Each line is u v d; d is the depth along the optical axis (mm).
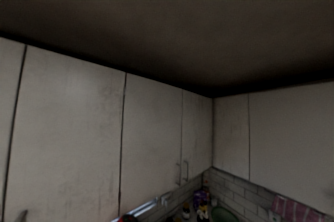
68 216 293
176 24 344
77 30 371
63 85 302
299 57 469
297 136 501
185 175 640
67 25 348
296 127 506
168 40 423
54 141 284
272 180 567
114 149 389
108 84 385
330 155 414
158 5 283
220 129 871
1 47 228
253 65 573
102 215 349
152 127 502
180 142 621
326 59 466
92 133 346
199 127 755
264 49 436
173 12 302
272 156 577
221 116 872
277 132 567
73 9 293
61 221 282
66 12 301
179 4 278
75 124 317
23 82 250
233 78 775
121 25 352
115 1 273
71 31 375
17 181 236
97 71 362
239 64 574
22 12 296
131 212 737
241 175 705
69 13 305
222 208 951
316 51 419
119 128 405
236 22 321
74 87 319
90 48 478
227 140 812
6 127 230
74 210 302
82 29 367
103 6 286
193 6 282
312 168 452
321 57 455
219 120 885
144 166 465
